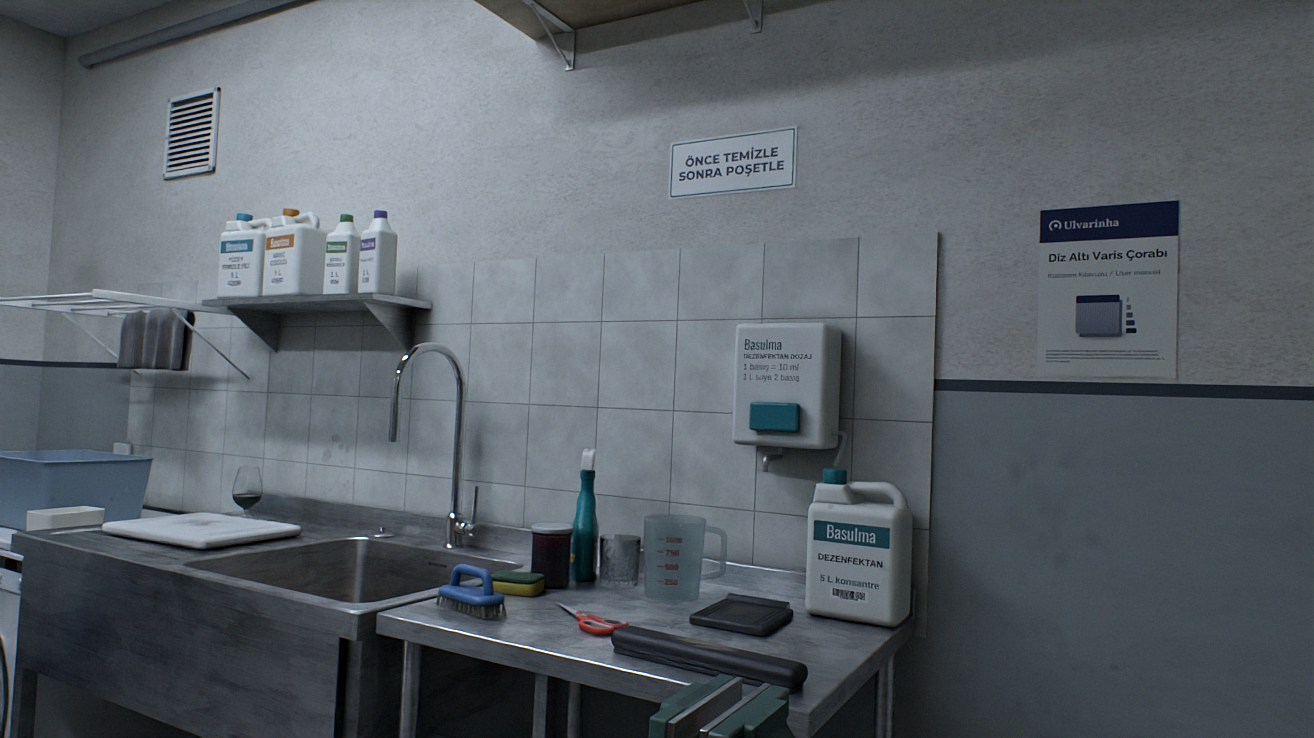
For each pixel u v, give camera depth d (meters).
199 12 2.811
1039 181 1.482
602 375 1.909
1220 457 1.326
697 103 1.836
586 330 1.939
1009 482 1.477
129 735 2.254
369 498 2.261
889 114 1.623
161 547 1.889
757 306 1.728
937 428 1.544
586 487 1.739
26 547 1.932
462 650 1.290
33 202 3.162
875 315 1.605
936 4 1.590
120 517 2.393
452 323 2.148
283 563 1.940
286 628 1.475
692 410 1.789
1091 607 1.403
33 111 3.157
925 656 1.531
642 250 1.885
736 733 0.672
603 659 1.185
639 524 1.838
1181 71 1.383
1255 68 1.333
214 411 2.628
